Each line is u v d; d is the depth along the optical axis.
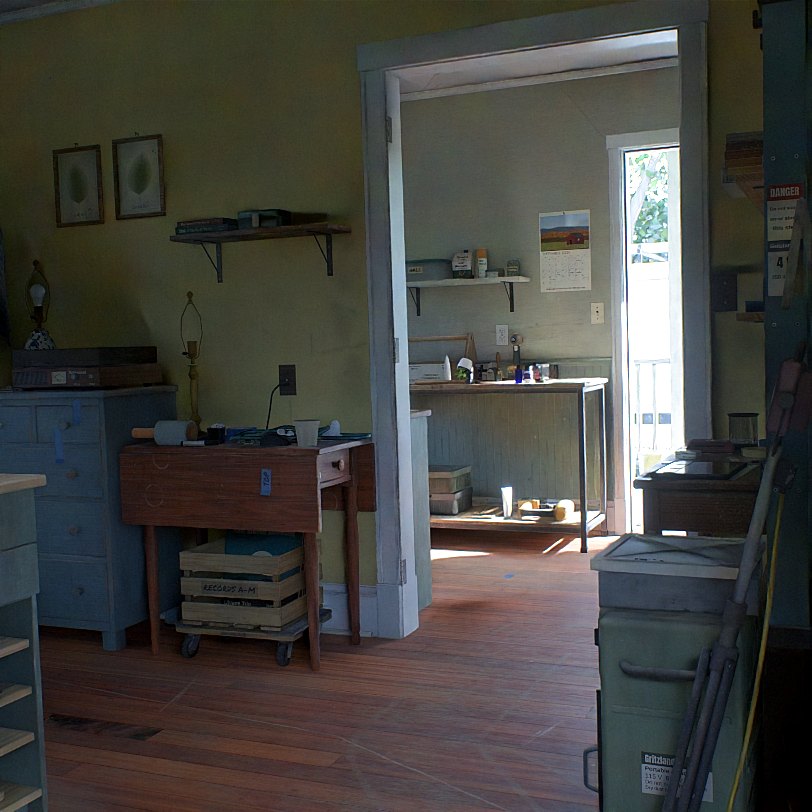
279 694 3.263
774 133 1.898
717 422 3.354
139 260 4.185
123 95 4.160
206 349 4.091
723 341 3.330
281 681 3.388
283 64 3.873
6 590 2.328
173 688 3.354
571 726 2.916
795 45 1.879
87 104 4.232
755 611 1.976
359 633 3.779
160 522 3.621
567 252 5.694
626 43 3.460
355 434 3.797
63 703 3.244
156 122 4.108
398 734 2.898
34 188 4.367
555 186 5.704
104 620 3.755
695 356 3.349
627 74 5.512
